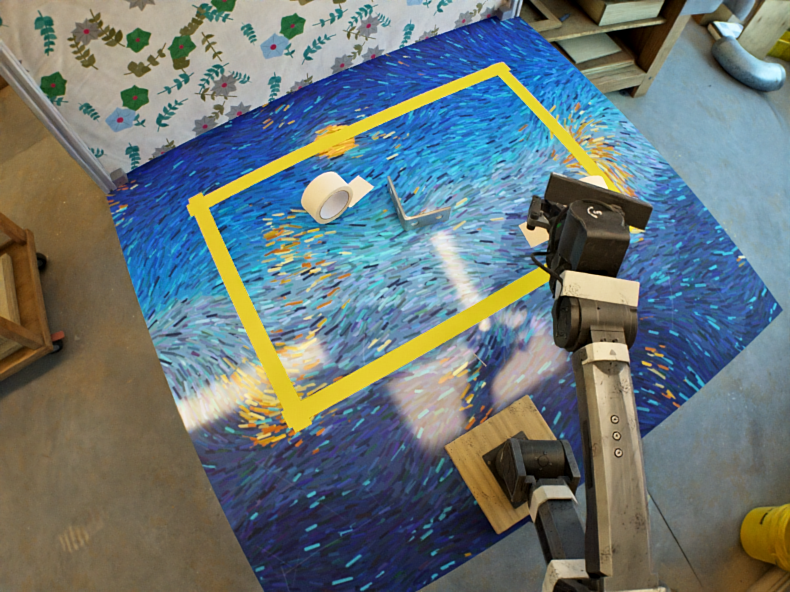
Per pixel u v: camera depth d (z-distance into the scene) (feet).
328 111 3.241
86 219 6.261
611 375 1.296
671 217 2.893
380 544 2.215
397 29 3.298
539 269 2.760
